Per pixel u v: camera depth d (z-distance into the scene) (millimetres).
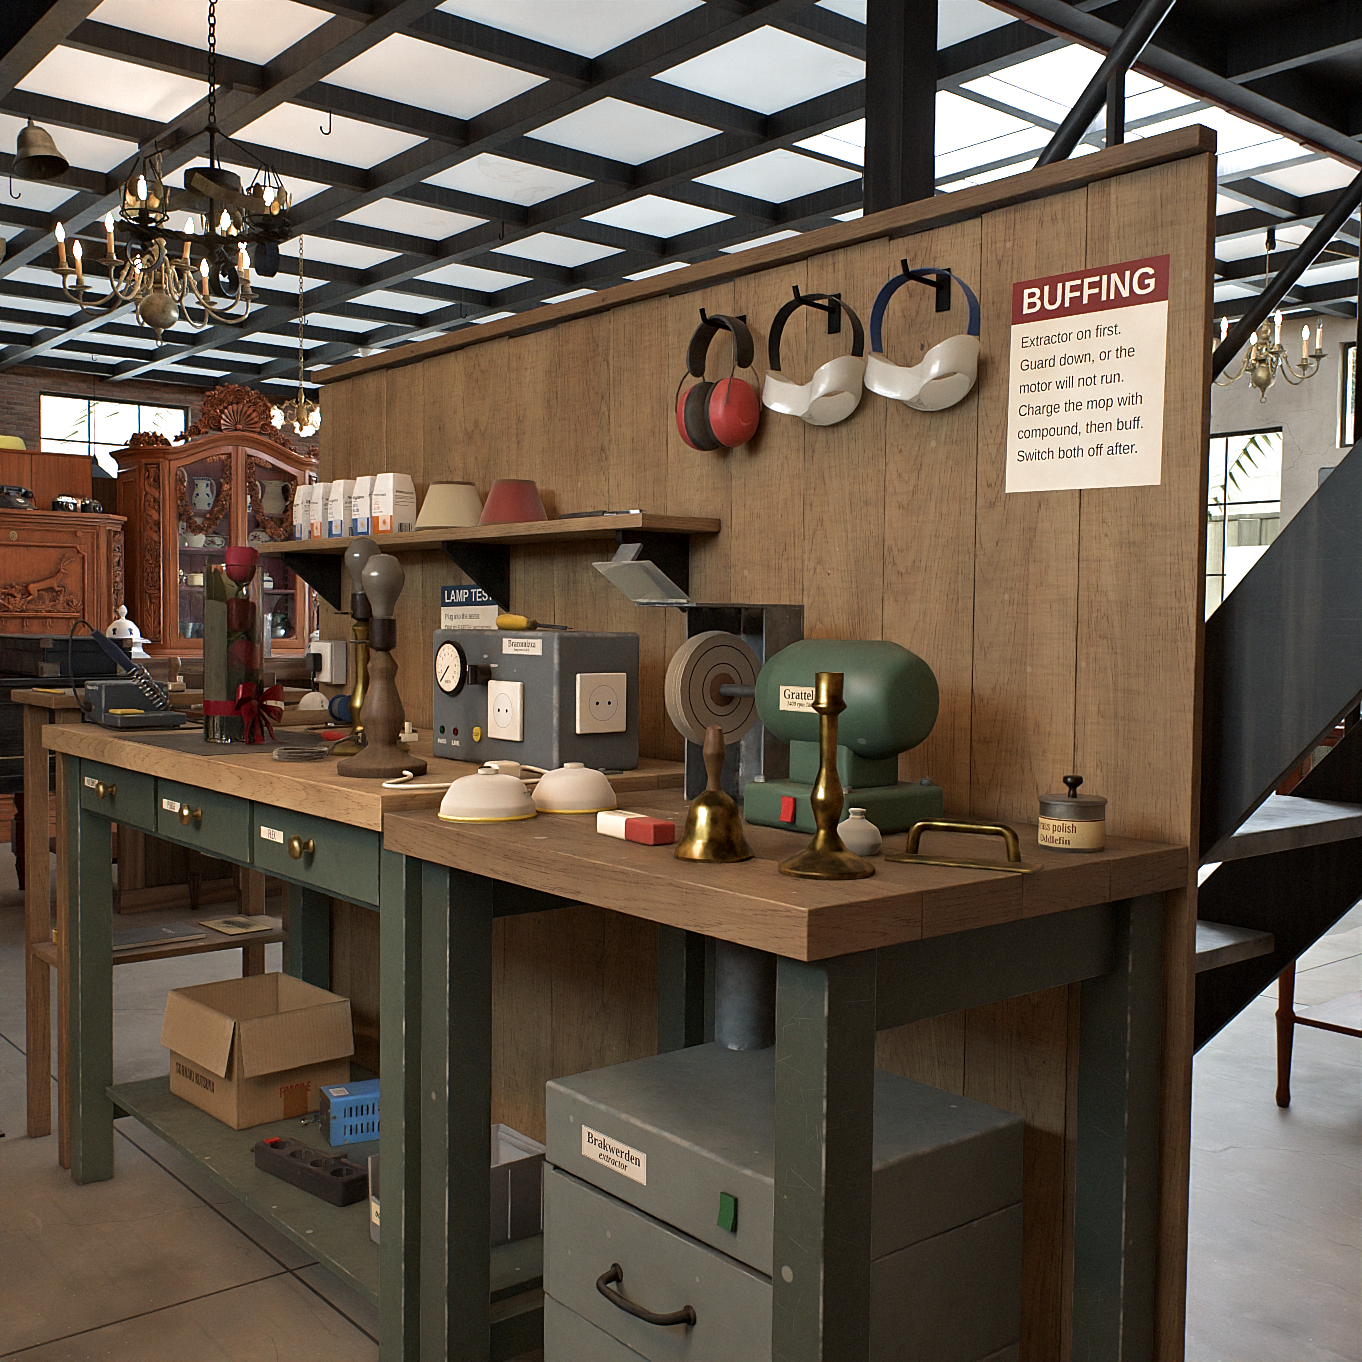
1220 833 1614
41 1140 3064
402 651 2897
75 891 2815
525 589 2553
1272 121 3747
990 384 1763
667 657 2252
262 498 8380
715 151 6782
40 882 3061
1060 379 1684
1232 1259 2557
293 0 5126
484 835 1583
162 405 13961
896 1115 1638
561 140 6898
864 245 1918
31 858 3048
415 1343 1846
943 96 6234
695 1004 2127
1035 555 1717
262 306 10676
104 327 11254
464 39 5497
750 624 1947
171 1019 2775
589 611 2407
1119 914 1548
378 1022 3004
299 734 2646
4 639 4513
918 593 1857
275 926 3258
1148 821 1607
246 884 3368
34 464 7595
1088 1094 1582
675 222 8285
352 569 2294
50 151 6278
